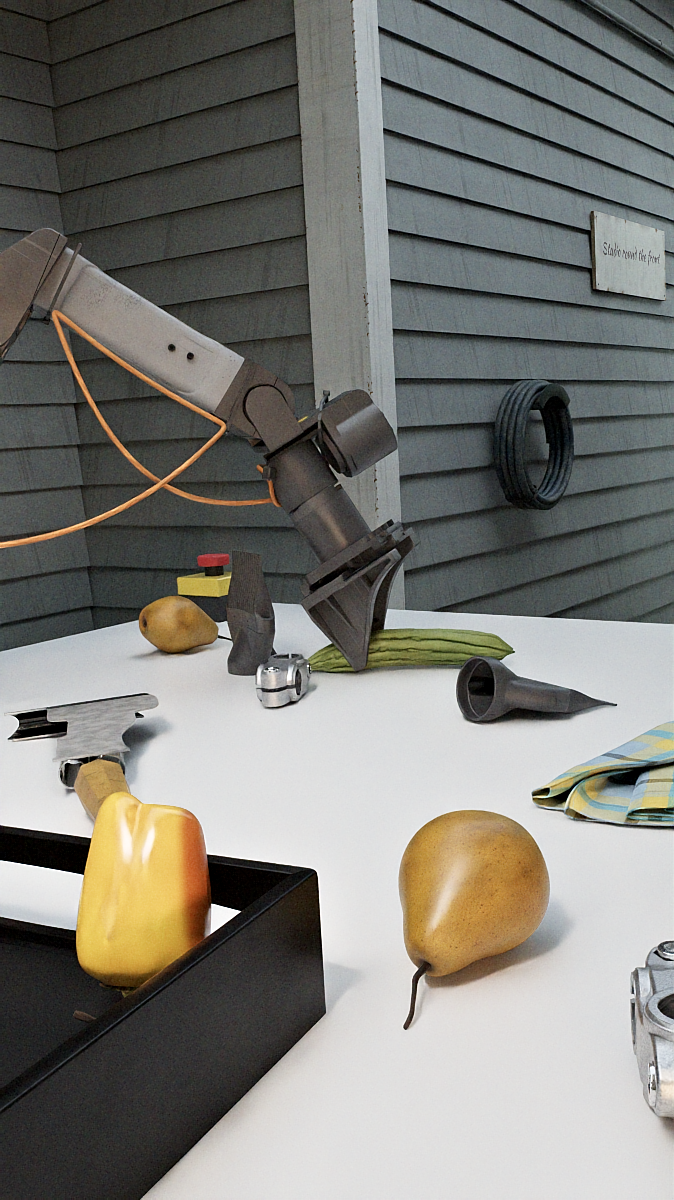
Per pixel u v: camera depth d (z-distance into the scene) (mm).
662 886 570
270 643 1109
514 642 1219
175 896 432
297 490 1067
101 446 3271
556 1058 421
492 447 3186
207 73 2854
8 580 3139
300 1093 407
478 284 3079
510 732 869
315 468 1070
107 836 442
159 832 440
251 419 1036
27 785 797
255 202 2829
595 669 1069
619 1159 359
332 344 2736
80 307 999
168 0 2887
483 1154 366
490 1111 390
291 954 436
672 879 578
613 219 3728
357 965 504
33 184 3122
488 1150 368
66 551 3288
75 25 3089
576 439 3612
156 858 435
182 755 854
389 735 879
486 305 3134
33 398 3162
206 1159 371
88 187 3154
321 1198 349
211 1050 387
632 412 3948
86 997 468
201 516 3075
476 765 791
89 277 996
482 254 3110
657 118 4065
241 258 2878
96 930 430
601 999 462
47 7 3133
